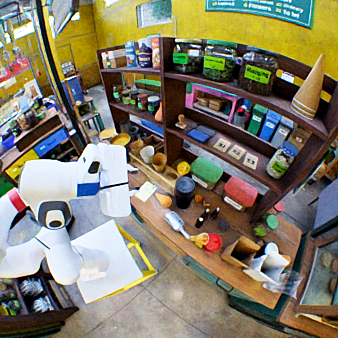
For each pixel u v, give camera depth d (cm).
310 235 54.2
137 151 90.3
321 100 27.8
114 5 267.3
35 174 18.5
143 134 119.3
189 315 86.9
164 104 65.0
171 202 79.6
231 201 75.1
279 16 102.6
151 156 85.2
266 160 57.8
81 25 344.4
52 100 194.8
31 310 42.5
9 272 16.8
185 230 71.6
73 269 30.4
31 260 24.4
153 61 58.7
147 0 213.8
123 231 89.2
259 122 240.4
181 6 193.1
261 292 44.0
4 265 16.4
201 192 87.5
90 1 281.0
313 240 51.5
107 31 376.4
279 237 62.7
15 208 22.4
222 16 168.5
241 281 50.3
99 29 390.4
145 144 107.4
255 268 44.0
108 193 31.5
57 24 65.8
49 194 20.9
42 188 19.4
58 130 151.8
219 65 37.9
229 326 73.0
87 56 468.2
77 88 156.2
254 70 31.0
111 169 34.8
